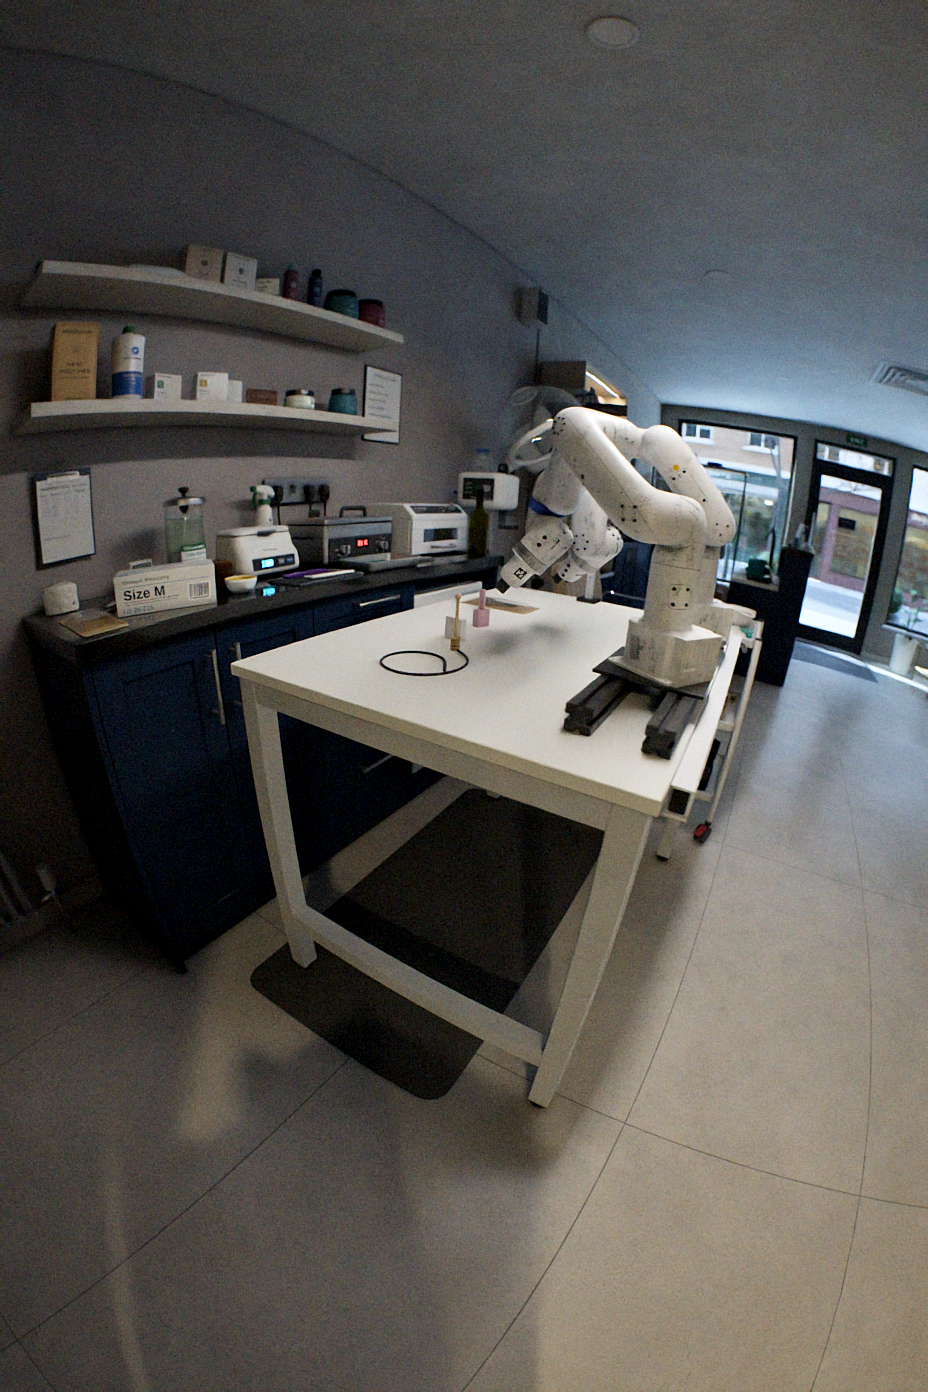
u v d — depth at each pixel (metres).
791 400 3.749
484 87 0.734
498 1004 1.175
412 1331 0.476
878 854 1.718
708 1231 0.626
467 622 1.203
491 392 2.378
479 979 1.241
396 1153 0.811
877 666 4.706
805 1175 0.690
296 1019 1.086
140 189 0.684
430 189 1.380
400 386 1.832
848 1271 0.458
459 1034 1.087
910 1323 0.288
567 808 0.619
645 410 4.682
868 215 0.888
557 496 0.871
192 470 1.264
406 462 2.039
